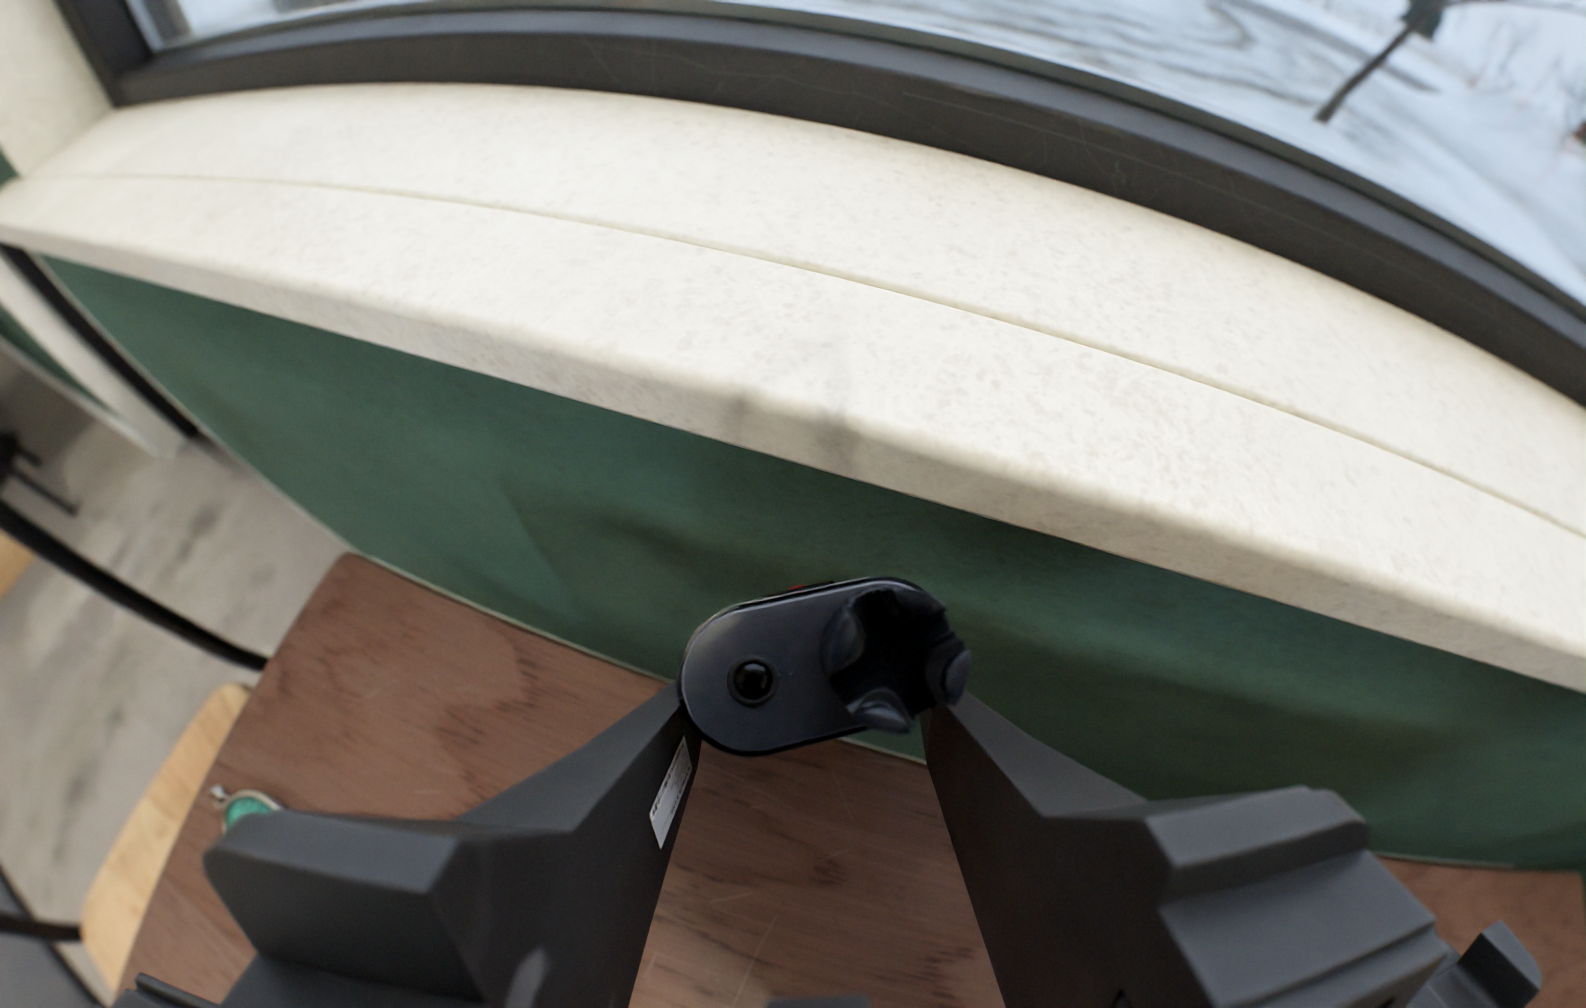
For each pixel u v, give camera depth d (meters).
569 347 0.115
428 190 0.145
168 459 0.944
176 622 0.336
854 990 0.155
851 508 0.236
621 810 0.071
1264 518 0.111
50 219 0.134
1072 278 0.149
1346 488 0.120
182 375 0.377
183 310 0.260
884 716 0.076
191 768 0.338
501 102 0.183
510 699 0.190
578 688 0.196
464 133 0.167
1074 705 0.385
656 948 0.154
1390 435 0.134
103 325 0.348
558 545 0.399
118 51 0.186
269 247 0.125
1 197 0.151
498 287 0.122
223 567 0.846
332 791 0.158
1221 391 0.132
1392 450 0.132
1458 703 0.243
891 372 0.120
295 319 0.134
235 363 0.305
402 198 0.142
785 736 0.087
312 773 0.160
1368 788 0.414
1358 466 0.125
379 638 0.192
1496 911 0.174
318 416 0.335
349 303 0.120
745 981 0.153
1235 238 0.182
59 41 0.149
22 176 0.166
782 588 0.338
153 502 0.880
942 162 0.180
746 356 0.118
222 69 0.191
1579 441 0.156
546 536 0.389
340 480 0.464
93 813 0.536
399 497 0.436
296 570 0.877
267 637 0.799
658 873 0.084
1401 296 0.175
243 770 0.153
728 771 0.188
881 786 0.192
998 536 0.224
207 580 0.824
